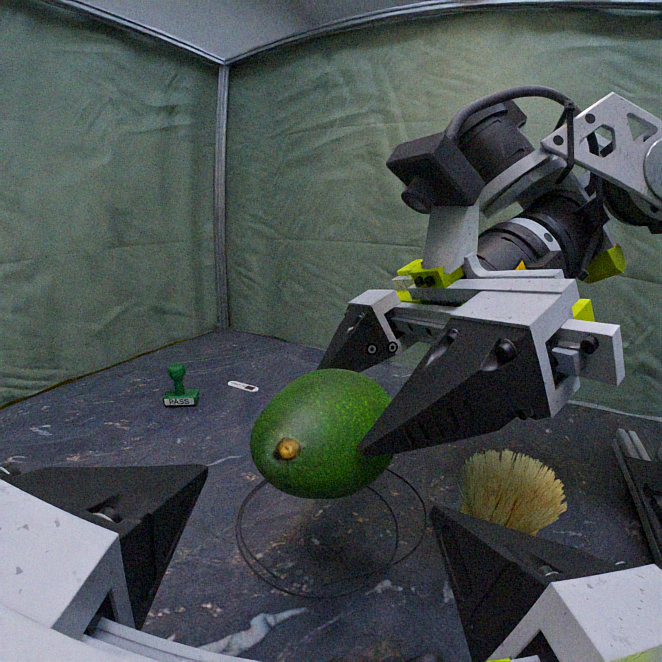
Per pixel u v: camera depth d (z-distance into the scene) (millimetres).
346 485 129
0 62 271
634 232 382
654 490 219
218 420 439
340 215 624
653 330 394
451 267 152
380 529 273
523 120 175
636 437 329
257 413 464
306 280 698
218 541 251
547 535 245
